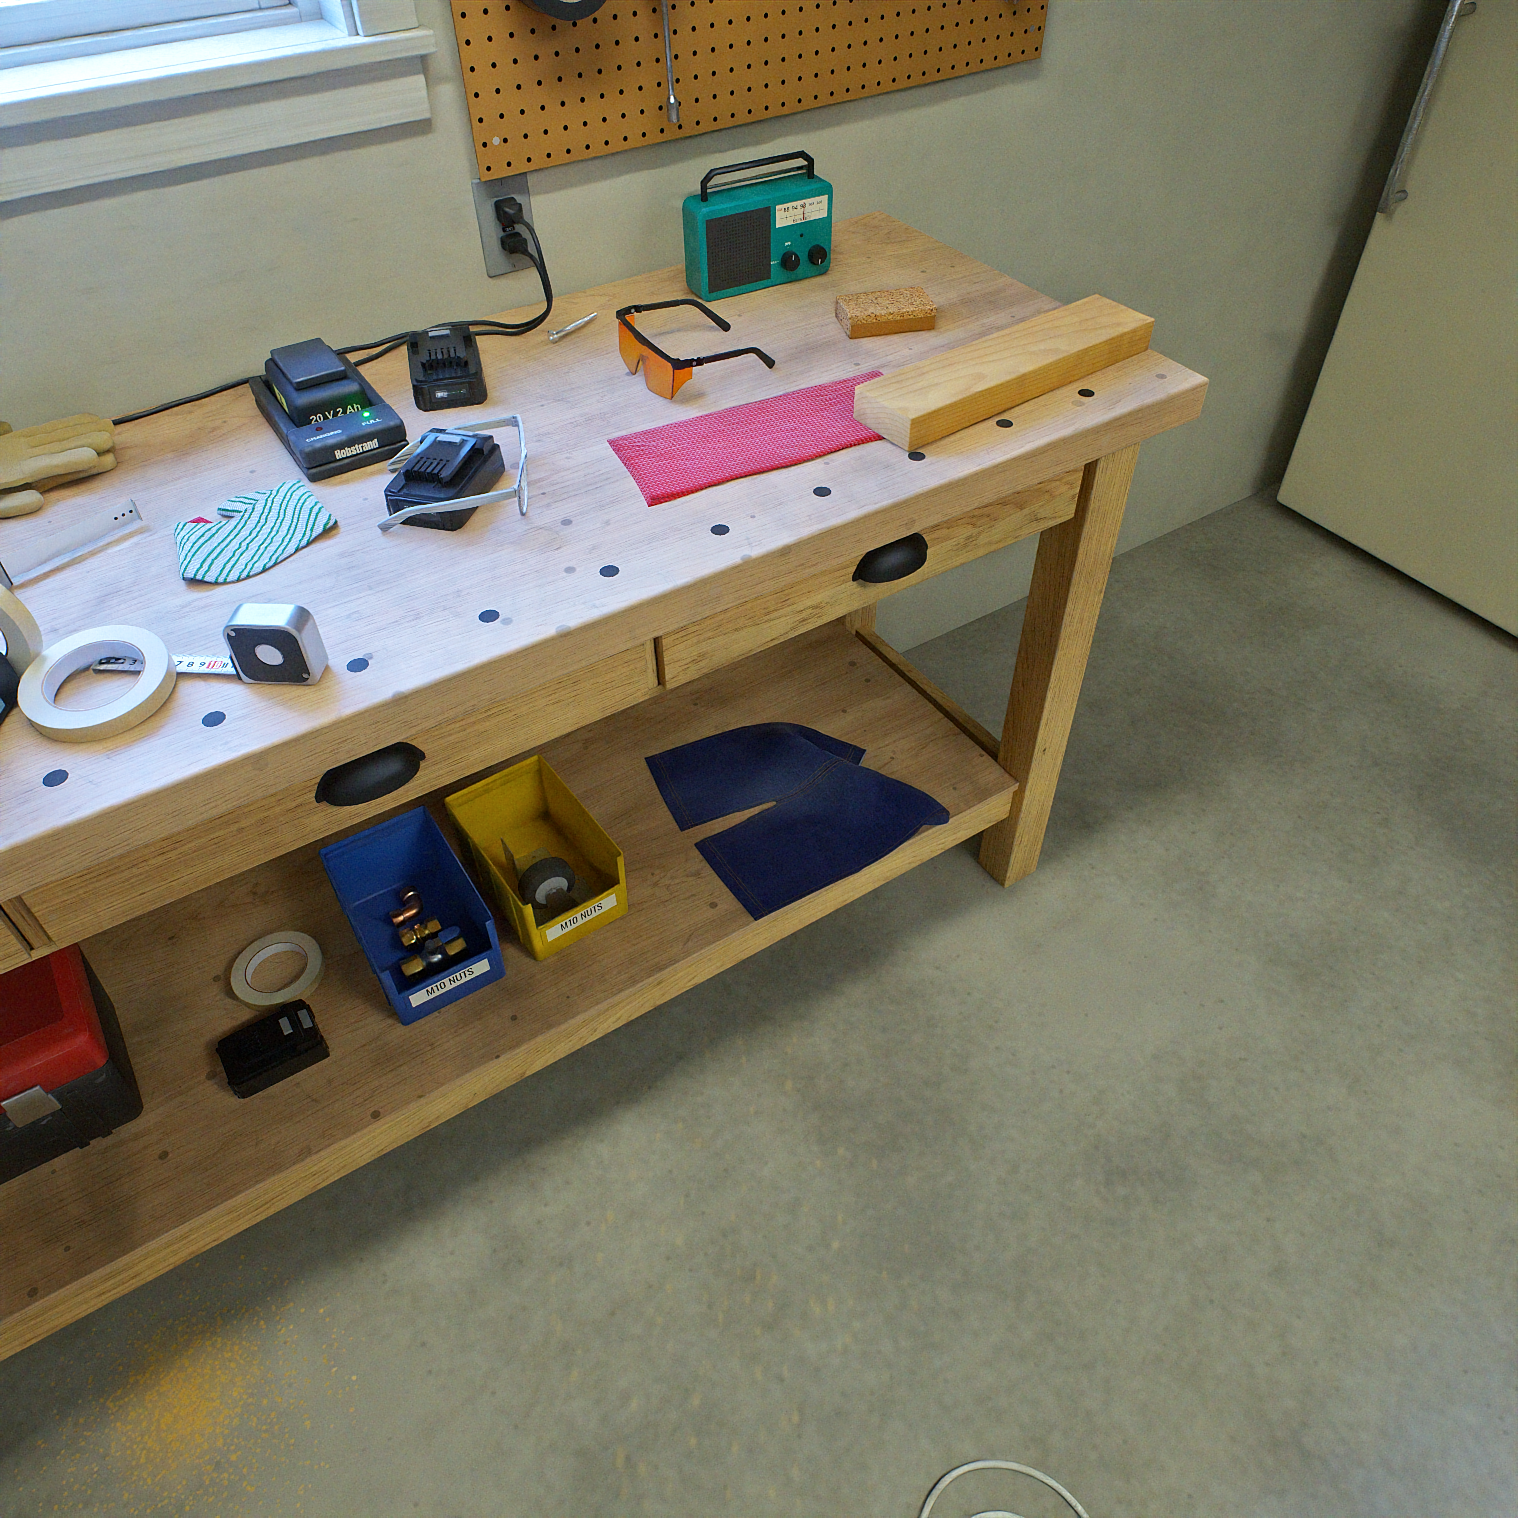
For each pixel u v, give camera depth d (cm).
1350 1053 172.4
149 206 119.9
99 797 88.3
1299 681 230.6
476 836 167.9
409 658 99.4
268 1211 140.0
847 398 129.7
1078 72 174.9
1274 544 263.3
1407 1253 151.8
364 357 138.6
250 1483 134.9
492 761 114.3
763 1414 139.3
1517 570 227.1
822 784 176.1
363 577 107.6
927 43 155.4
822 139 157.9
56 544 108.8
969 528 133.6
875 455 121.6
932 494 117.9
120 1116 138.6
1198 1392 140.5
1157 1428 137.8
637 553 109.8
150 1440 138.1
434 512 111.6
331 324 137.0
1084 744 218.8
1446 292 217.8
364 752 97.8
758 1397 140.7
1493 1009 177.4
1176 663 234.9
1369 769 213.4
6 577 106.3
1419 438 233.3
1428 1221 154.7
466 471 113.7
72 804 87.9
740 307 147.0
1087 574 151.0
